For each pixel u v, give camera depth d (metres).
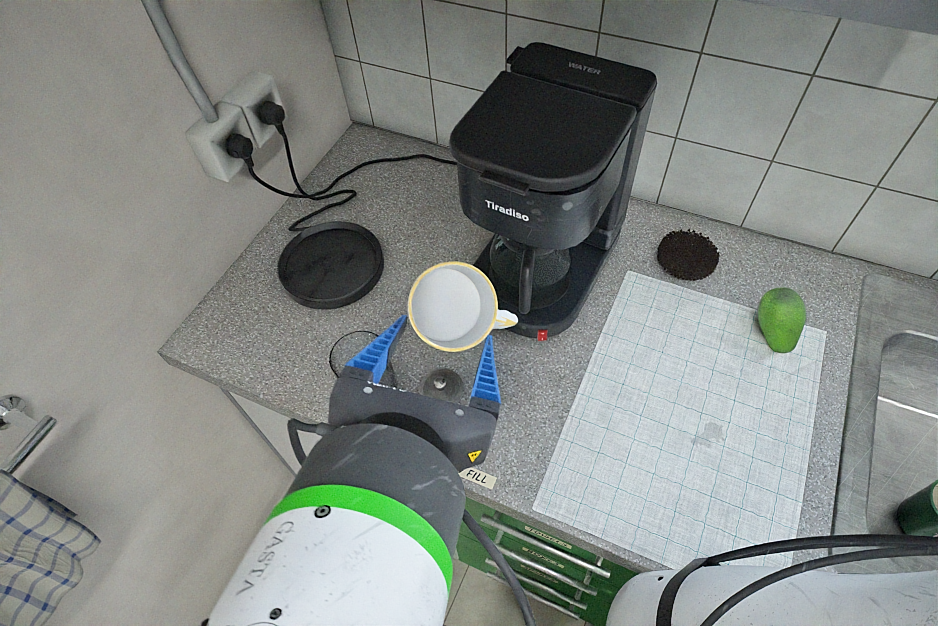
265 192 1.106
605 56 0.921
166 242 0.929
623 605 0.575
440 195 1.143
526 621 0.351
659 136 0.990
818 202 0.960
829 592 0.430
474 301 0.581
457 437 0.389
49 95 0.696
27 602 0.803
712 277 1.004
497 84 0.781
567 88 0.771
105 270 0.844
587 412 0.876
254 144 0.969
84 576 1.001
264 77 0.955
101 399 0.912
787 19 0.775
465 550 1.358
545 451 0.847
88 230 0.799
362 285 1.006
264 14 0.961
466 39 1.003
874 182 0.895
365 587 0.253
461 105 1.119
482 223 0.793
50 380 0.820
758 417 0.859
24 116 0.679
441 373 0.917
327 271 1.030
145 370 0.976
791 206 0.986
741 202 1.022
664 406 0.875
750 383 0.890
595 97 0.756
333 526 0.274
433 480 0.323
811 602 0.432
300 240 1.072
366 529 0.275
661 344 0.934
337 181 1.173
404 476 0.312
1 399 0.757
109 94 0.764
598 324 0.962
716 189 1.023
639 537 0.775
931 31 0.451
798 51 0.799
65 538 0.833
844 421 0.851
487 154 0.706
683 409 0.872
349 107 1.252
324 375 0.933
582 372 0.915
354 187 1.166
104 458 0.956
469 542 1.274
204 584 1.354
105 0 0.720
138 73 0.791
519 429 0.867
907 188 0.880
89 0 0.703
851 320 0.944
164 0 0.791
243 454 1.327
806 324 0.944
